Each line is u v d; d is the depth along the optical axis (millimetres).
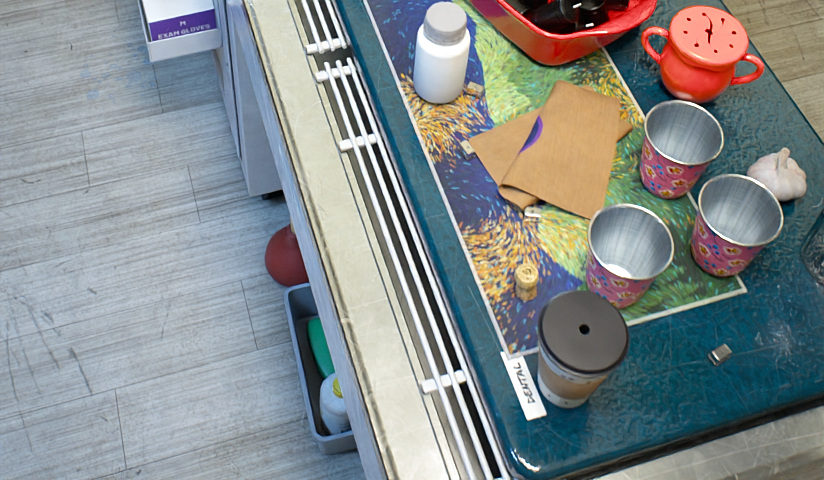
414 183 1199
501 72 1312
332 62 1540
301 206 1236
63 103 2439
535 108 1275
